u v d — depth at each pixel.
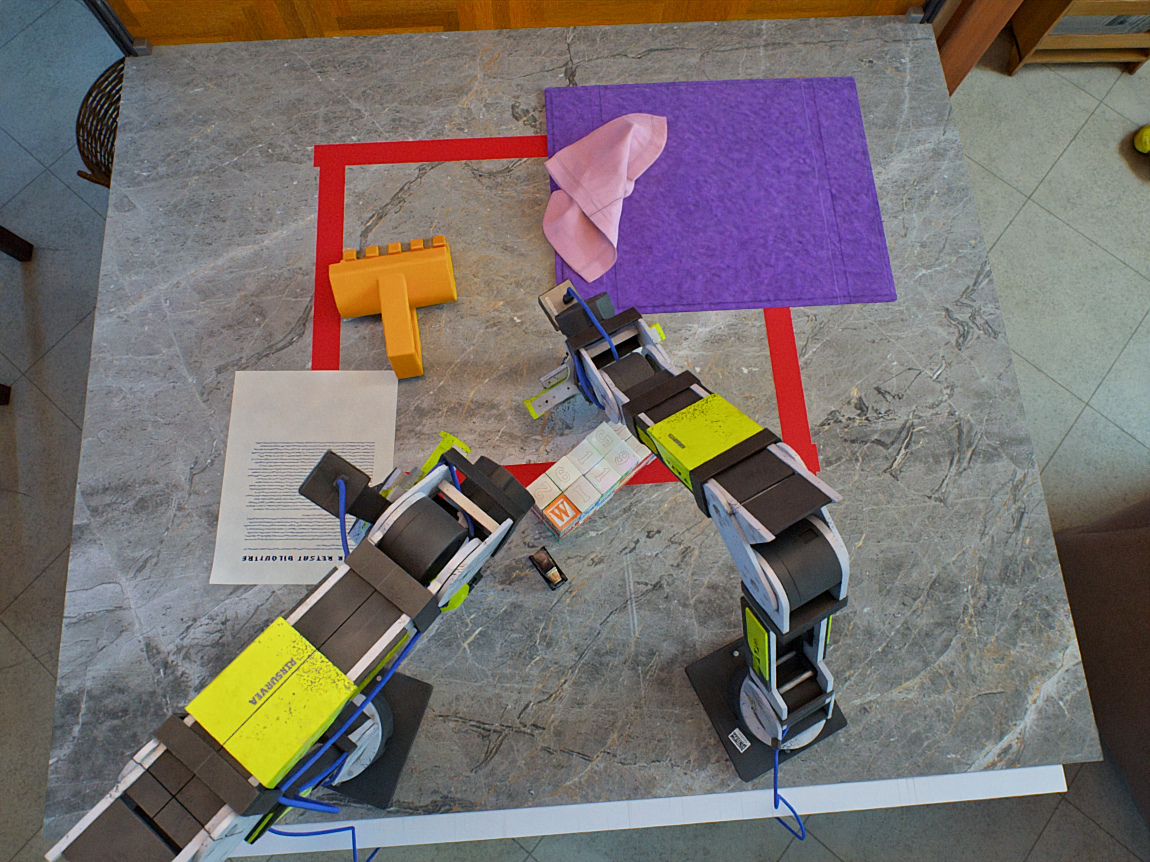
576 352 0.698
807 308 0.992
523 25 1.098
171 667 0.859
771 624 0.560
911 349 0.979
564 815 0.828
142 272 0.989
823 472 0.933
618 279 0.993
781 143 1.053
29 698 1.519
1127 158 1.906
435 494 0.580
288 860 1.450
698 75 1.086
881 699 0.863
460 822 0.824
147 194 1.020
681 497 0.922
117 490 0.912
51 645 1.548
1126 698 1.287
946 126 1.071
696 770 0.840
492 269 0.999
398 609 0.489
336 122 1.055
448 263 0.921
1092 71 1.976
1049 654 0.879
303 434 0.934
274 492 0.914
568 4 1.065
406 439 0.935
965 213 1.034
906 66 1.098
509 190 1.031
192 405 0.942
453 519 0.530
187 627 0.871
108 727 0.841
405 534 0.507
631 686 0.863
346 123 1.055
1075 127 1.928
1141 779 1.316
